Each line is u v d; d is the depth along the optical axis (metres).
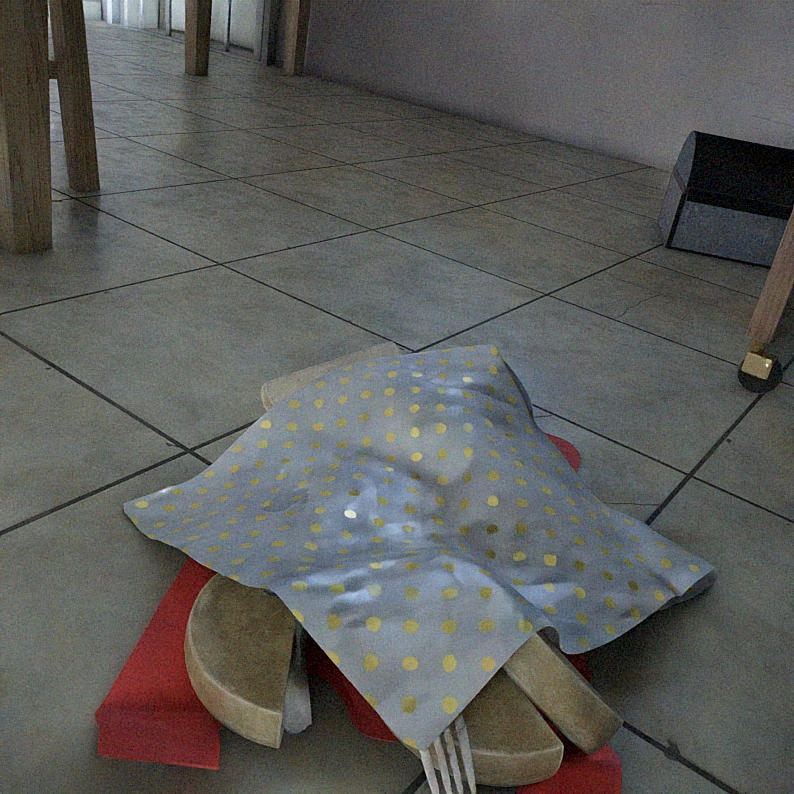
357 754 0.448
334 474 0.596
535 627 0.439
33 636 0.487
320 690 0.483
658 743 0.486
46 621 0.498
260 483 0.615
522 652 0.437
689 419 0.885
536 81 2.430
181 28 3.507
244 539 0.529
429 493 0.595
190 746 0.408
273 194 1.440
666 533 0.684
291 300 1.016
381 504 0.569
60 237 1.090
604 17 2.259
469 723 0.424
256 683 0.432
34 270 0.978
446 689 0.421
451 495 0.600
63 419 0.700
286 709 0.416
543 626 0.442
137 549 0.568
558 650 0.480
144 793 0.409
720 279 1.388
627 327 1.111
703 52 2.135
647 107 2.261
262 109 2.175
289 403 0.675
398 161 1.847
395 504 0.573
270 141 1.831
